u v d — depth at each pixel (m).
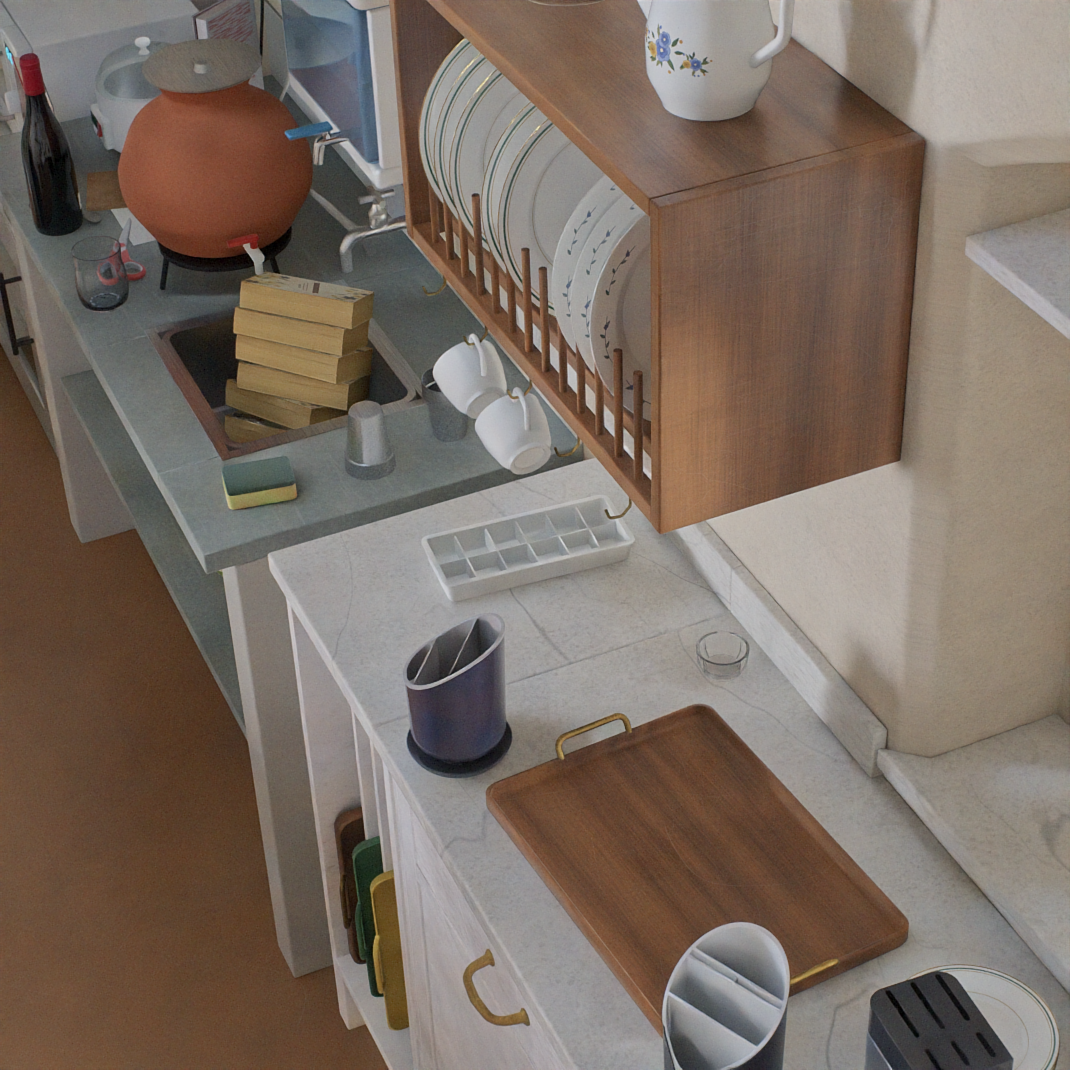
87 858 3.810
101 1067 3.454
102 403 4.199
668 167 2.103
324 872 3.314
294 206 3.476
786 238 2.123
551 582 2.906
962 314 2.204
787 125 2.160
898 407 2.307
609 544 2.960
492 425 2.550
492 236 2.497
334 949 3.412
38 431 4.830
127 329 3.509
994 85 1.999
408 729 2.694
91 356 3.461
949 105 2.076
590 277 2.312
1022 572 2.443
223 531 3.086
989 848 2.433
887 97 2.175
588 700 2.723
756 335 2.174
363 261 3.646
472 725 2.569
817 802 2.570
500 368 2.654
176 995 3.563
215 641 3.639
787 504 2.643
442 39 2.617
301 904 3.494
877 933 2.402
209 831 3.850
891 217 2.163
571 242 2.336
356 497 3.137
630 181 2.086
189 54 3.460
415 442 3.237
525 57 2.299
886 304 2.222
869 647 2.547
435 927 2.788
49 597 4.376
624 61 2.283
